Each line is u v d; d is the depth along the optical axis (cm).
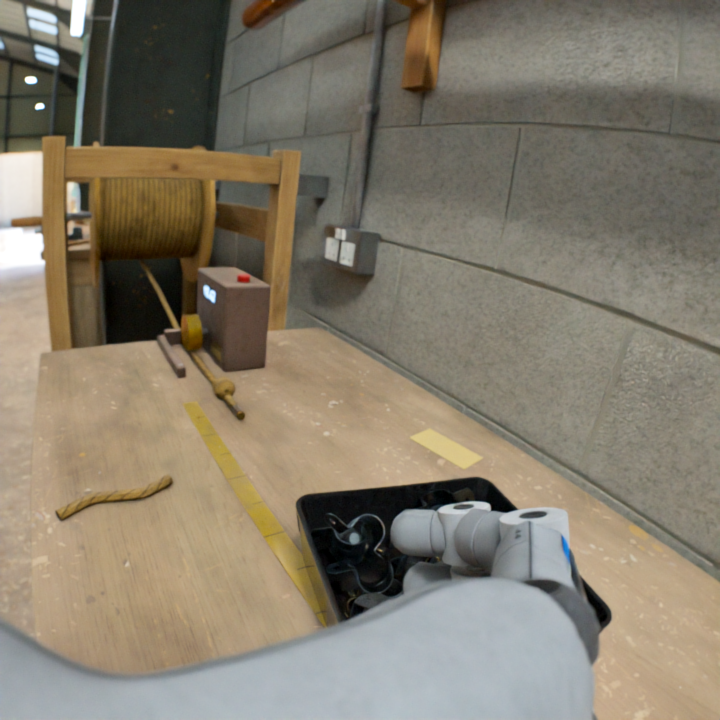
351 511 40.3
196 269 127.5
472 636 6.8
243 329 74.1
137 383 68.3
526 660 6.6
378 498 40.7
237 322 73.0
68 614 29.6
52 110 2119.6
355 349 94.9
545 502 51.4
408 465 56.2
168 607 32.4
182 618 31.7
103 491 42.1
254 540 41.0
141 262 121.7
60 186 70.5
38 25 1353.9
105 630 29.2
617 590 38.1
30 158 1167.1
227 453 53.6
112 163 74.5
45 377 66.1
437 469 56.0
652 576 39.8
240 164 87.9
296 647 6.7
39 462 46.2
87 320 215.7
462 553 18.1
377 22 72.1
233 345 74.3
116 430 55.0
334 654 6.4
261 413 64.3
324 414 66.3
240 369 77.0
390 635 6.8
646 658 30.3
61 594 31.1
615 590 38.1
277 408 66.3
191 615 32.1
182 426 58.2
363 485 51.3
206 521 42.4
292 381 75.9
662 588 38.1
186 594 34.0
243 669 6.0
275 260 101.2
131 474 47.3
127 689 5.3
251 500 46.1
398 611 7.6
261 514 44.3
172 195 111.6
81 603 30.9
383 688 5.8
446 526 19.2
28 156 1160.5
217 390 65.2
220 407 64.4
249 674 5.9
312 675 5.9
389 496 41.1
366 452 57.9
